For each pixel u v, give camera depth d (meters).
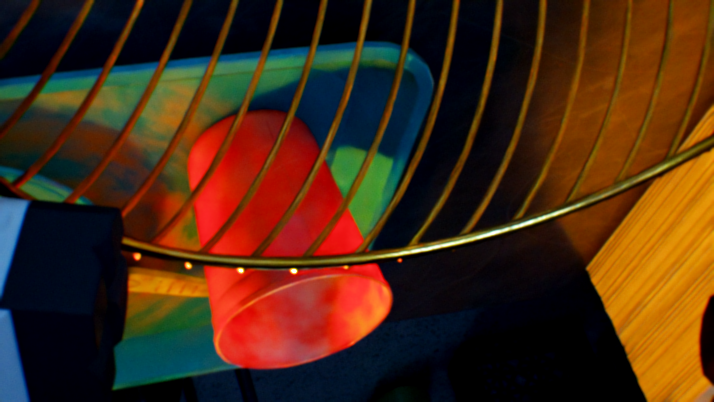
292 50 0.471
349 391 3.224
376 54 0.484
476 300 0.753
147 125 0.504
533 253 0.723
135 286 0.592
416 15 0.504
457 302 0.747
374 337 2.990
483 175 0.630
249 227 0.478
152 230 0.570
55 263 0.123
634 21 0.555
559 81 0.578
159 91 0.488
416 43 0.520
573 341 3.275
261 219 0.478
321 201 0.488
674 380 0.689
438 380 3.350
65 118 0.483
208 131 0.512
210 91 0.498
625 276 0.727
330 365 3.049
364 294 0.514
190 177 0.519
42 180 0.483
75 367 0.125
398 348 3.088
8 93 0.436
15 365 0.123
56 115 0.480
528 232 0.698
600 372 3.229
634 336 0.724
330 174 0.511
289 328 0.524
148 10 0.453
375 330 2.958
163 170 0.533
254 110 0.513
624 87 0.600
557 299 3.140
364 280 0.513
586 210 0.698
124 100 0.485
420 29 0.513
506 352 3.207
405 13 0.501
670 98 0.623
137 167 0.526
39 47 0.450
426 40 0.521
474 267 0.714
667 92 0.617
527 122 0.600
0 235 0.125
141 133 0.507
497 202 0.658
